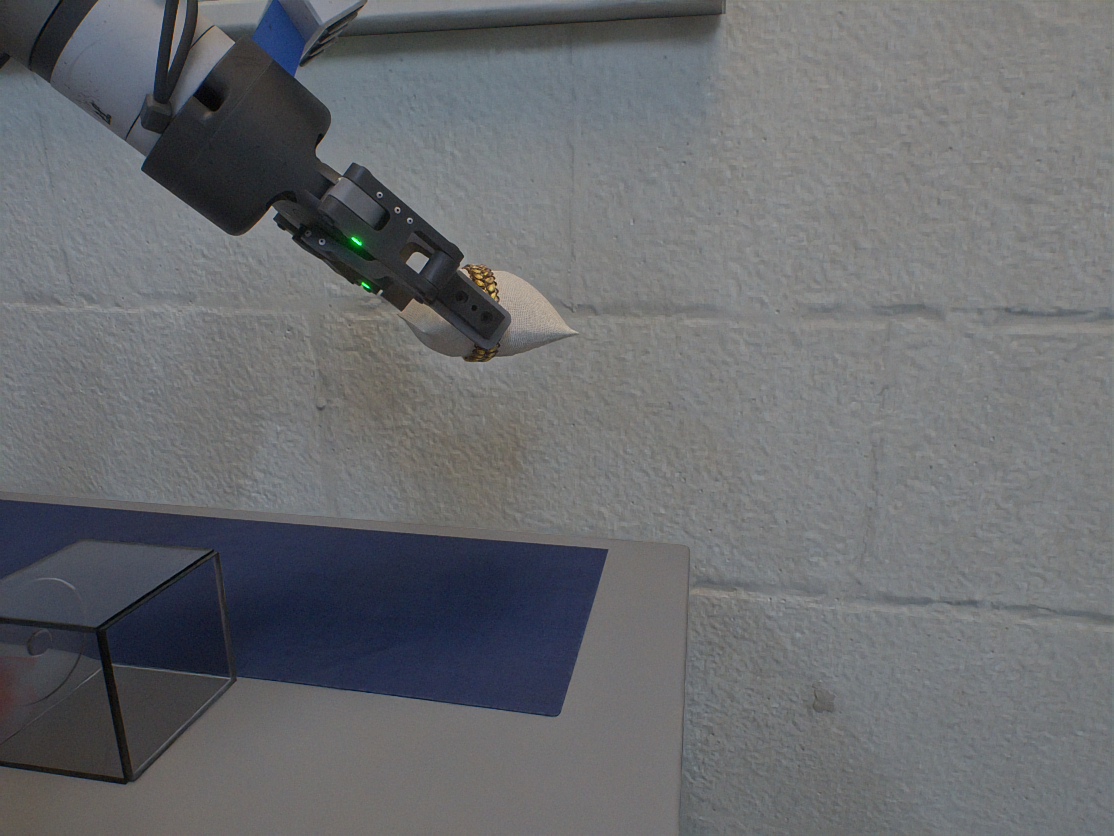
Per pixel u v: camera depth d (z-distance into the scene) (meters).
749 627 0.594
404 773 0.316
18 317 0.655
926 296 0.503
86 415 0.669
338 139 0.555
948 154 0.477
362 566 0.509
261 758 0.325
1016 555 0.537
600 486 0.588
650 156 0.514
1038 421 0.510
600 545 0.545
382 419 0.610
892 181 0.488
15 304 0.652
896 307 0.508
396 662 0.396
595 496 0.591
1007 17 0.452
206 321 0.619
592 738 0.337
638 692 0.371
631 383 0.560
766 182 0.504
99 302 0.634
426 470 0.615
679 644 0.414
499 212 0.545
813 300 0.518
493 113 0.527
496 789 0.307
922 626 0.565
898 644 0.573
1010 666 0.560
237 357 0.622
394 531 0.572
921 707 0.583
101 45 0.271
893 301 0.508
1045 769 0.577
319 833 0.284
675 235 0.525
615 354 0.556
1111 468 0.508
